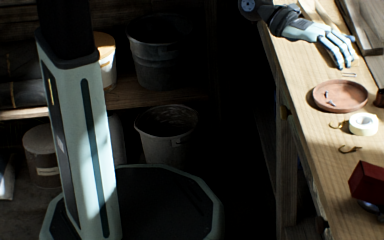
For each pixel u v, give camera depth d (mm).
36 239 2817
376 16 2141
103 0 2926
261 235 2779
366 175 1513
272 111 2927
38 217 2904
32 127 3190
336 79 1887
